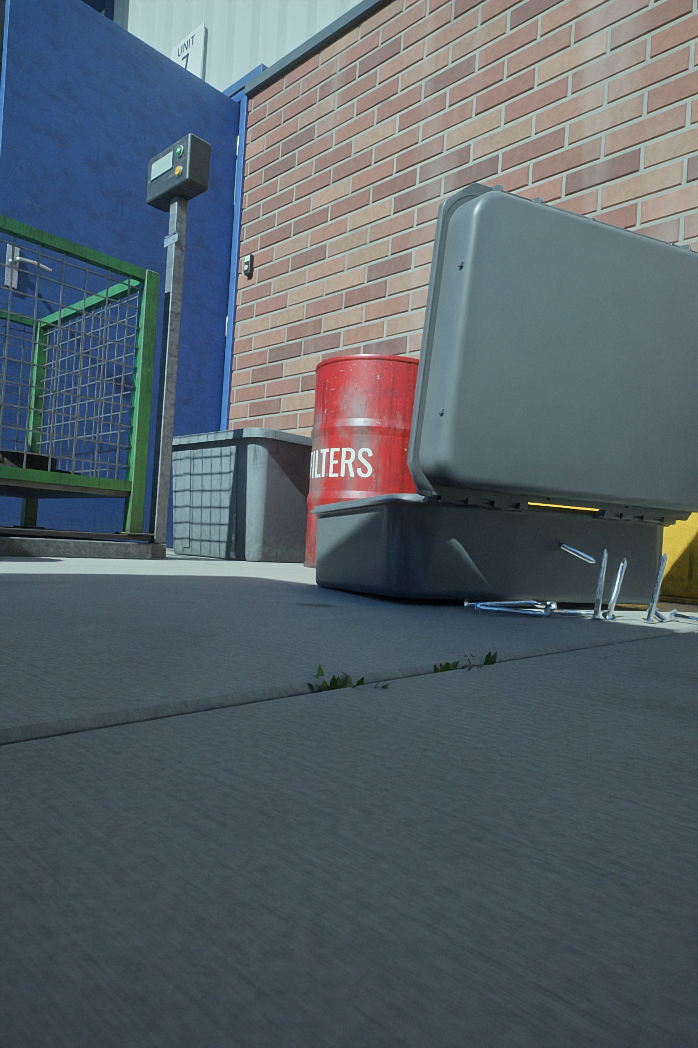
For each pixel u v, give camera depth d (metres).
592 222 0.805
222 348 3.112
